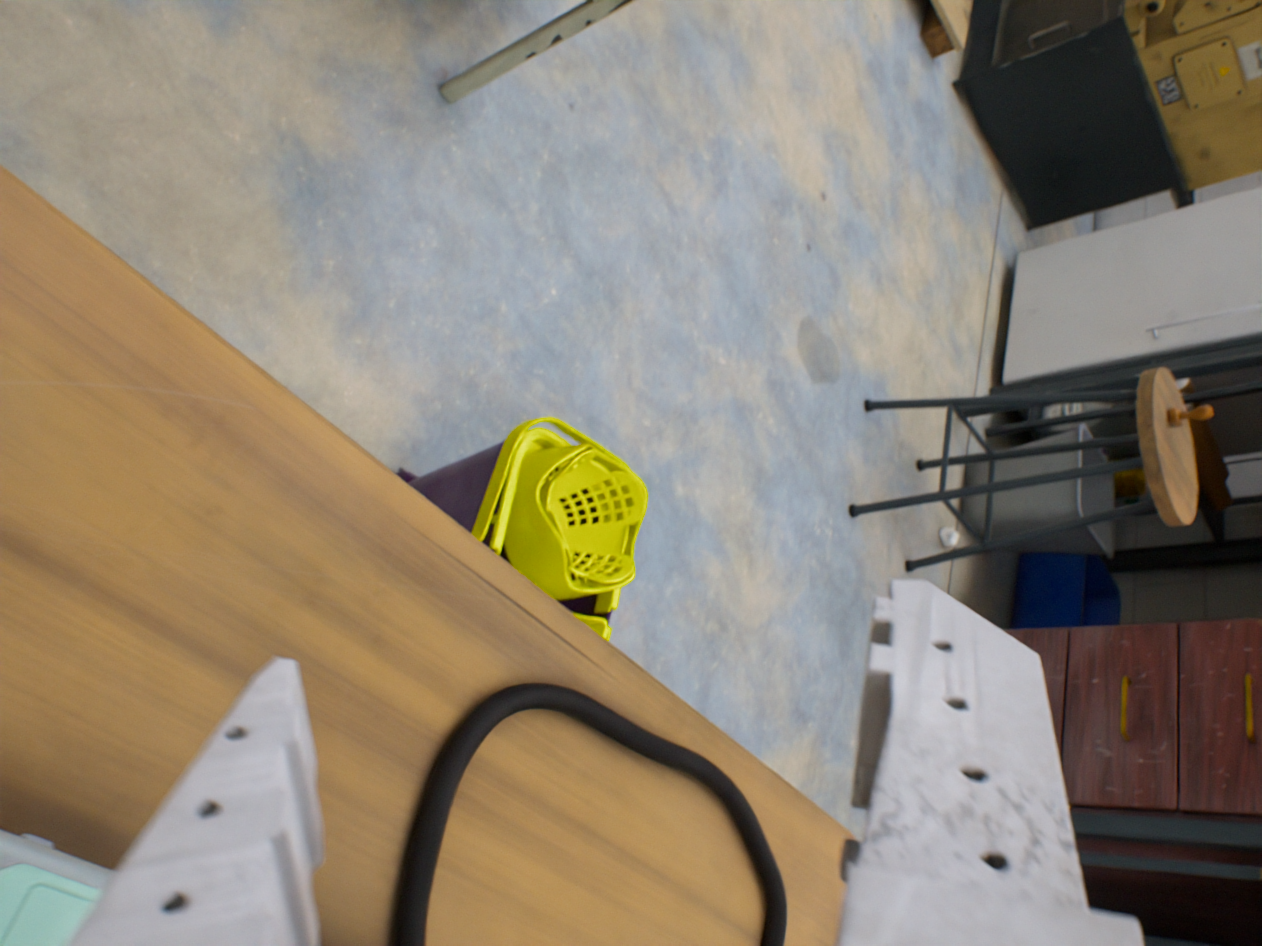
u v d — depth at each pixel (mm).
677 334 1896
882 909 63
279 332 1257
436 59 1524
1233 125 3147
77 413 229
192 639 242
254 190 1258
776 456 2102
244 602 253
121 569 232
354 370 1334
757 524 2012
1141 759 2019
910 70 2959
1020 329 3131
